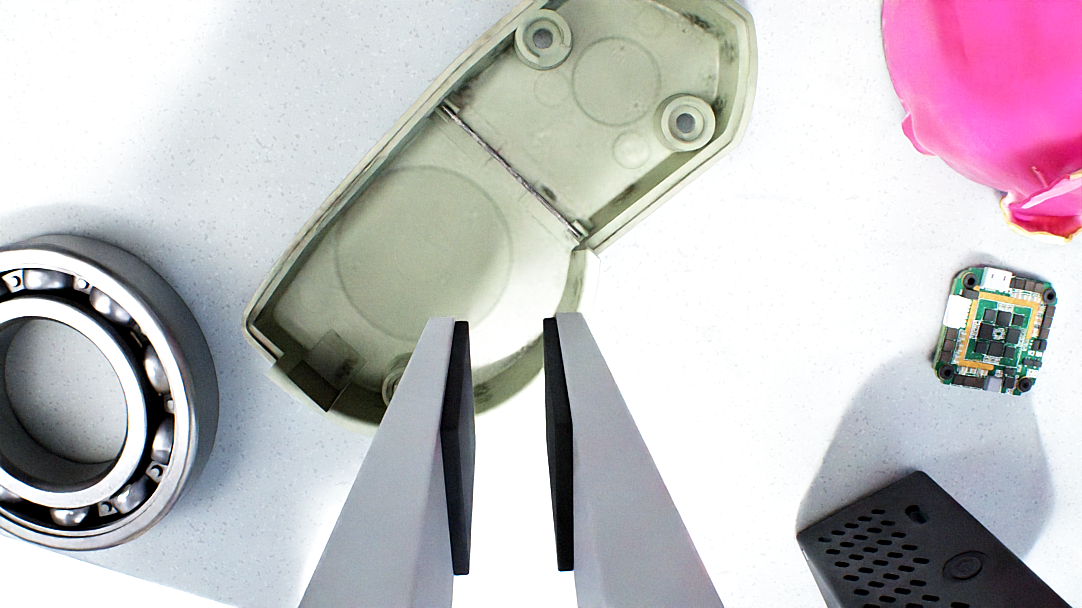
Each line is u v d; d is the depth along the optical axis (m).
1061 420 0.225
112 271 0.195
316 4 0.199
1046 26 0.150
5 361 0.217
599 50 0.199
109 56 0.201
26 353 0.219
